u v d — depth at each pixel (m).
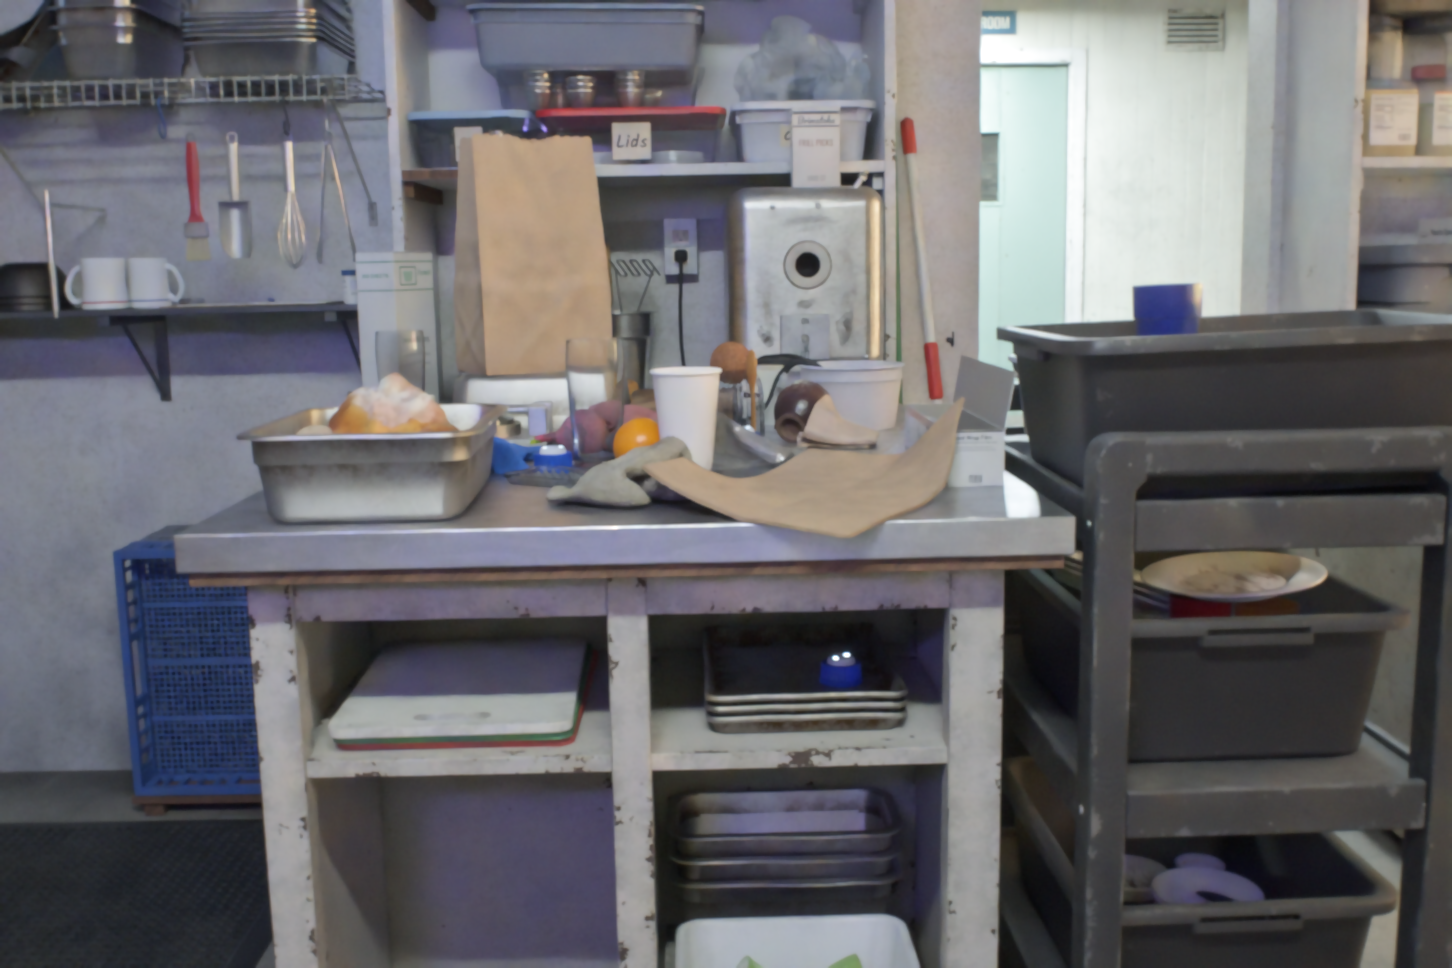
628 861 1.584
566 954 2.090
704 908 1.901
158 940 2.245
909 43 2.856
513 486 1.733
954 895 1.599
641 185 2.847
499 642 1.930
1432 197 2.905
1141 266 6.961
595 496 1.551
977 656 1.556
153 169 2.864
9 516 2.968
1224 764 1.600
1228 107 6.850
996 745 1.572
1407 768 1.572
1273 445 1.434
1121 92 6.831
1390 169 2.666
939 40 2.856
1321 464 1.438
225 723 2.871
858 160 2.596
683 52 2.549
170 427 2.946
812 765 1.584
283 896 1.583
